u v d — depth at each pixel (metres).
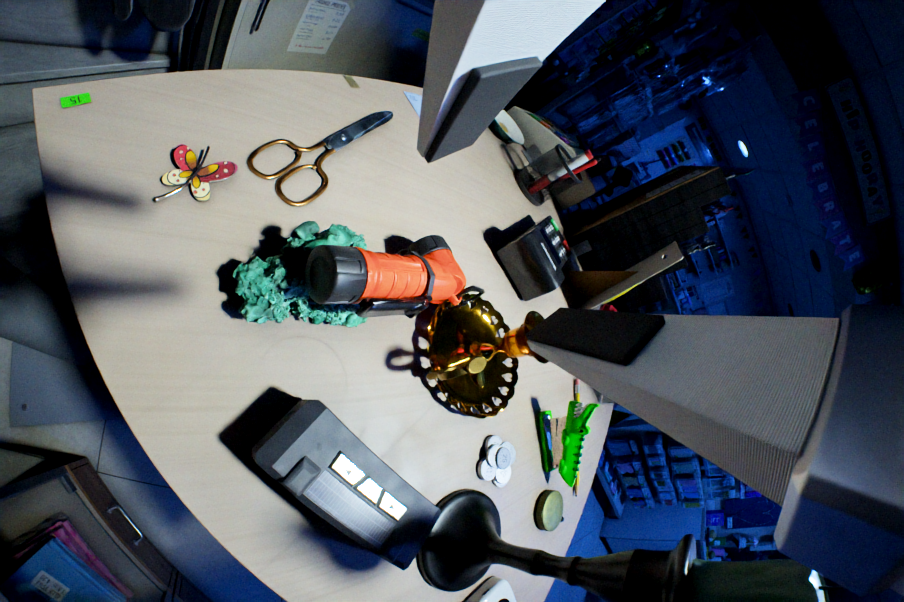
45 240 0.428
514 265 0.362
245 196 0.179
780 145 1.502
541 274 0.349
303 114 0.233
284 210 0.199
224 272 0.158
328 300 0.150
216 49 0.533
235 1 0.410
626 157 1.037
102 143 0.105
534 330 0.072
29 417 0.319
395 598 0.155
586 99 1.545
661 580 0.092
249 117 0.192
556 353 0.061
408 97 0.361
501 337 0.323
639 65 1.244
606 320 0.057
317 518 0.149
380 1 0.635
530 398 0.334
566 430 0.307
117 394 0.096
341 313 0.196
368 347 0.216
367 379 0.208
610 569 0.116
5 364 0.301
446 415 0.245
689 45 0.958
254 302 0.148
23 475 0.269
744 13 0.719
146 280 0.122
